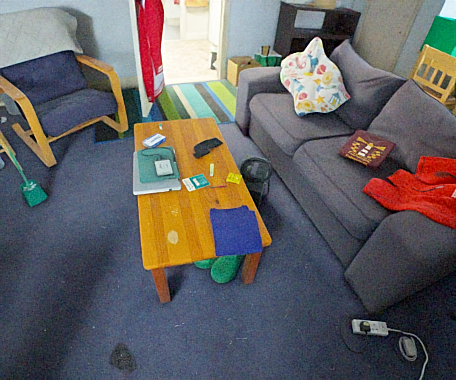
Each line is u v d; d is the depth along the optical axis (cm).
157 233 106.4
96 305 119.4
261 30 302.7
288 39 292.5
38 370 96.7
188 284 132.5
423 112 139.7
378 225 118.8
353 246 133.1
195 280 134.5
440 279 145.1
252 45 311.5
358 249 130.0
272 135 178.5
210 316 121.8
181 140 154.4
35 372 96.0
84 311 116.7
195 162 140.9
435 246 96.4
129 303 122.2
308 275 142.0
